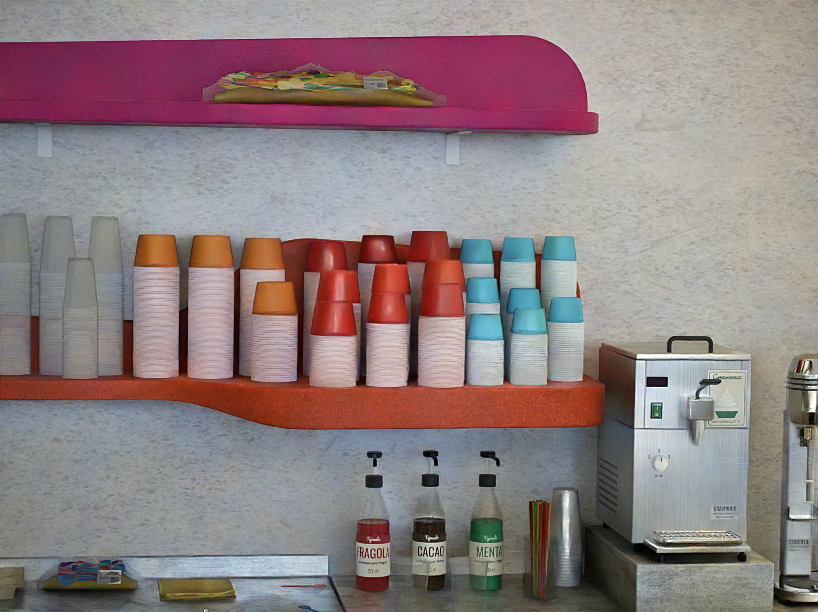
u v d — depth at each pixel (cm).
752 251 426.9
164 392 388.0
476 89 411.1
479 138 416.6
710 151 424.2
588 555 415.6
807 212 428.2
